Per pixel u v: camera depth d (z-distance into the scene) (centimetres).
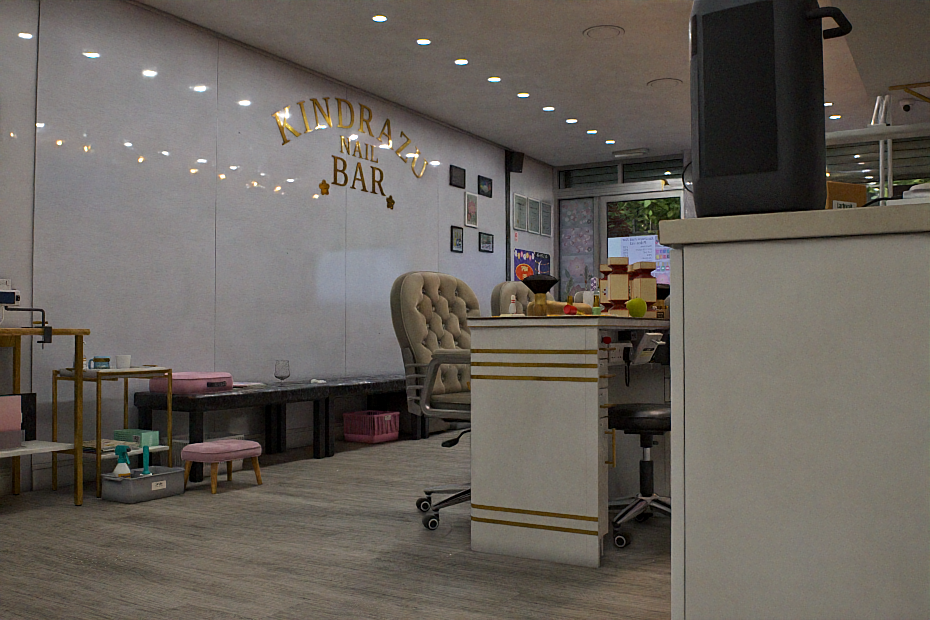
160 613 221.4
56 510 350.8
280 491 397.9
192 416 422.2
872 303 92.7
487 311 780.1
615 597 235.7
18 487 383.8
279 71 546.5
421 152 689.6
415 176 681.4
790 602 96.1
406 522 332.3
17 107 392.1
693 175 106.1
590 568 265.5
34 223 398.3
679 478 103.1
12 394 367.2
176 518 337.9
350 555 282.2
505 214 814.1
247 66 521.8
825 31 105.6
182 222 476.3
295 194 558.3
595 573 259.8
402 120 666.8
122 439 415.7
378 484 417.1
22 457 391.6
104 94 432.7
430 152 701.2
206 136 492.5
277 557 279.3
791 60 98.8
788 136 98.6
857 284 93.5
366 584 249.1
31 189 398.0
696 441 102.0
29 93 397.4
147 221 455.5
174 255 471.1
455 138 736.3
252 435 519.7
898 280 91.4
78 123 419.5
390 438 588.3
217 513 348.0
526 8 464.9
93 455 383.8
